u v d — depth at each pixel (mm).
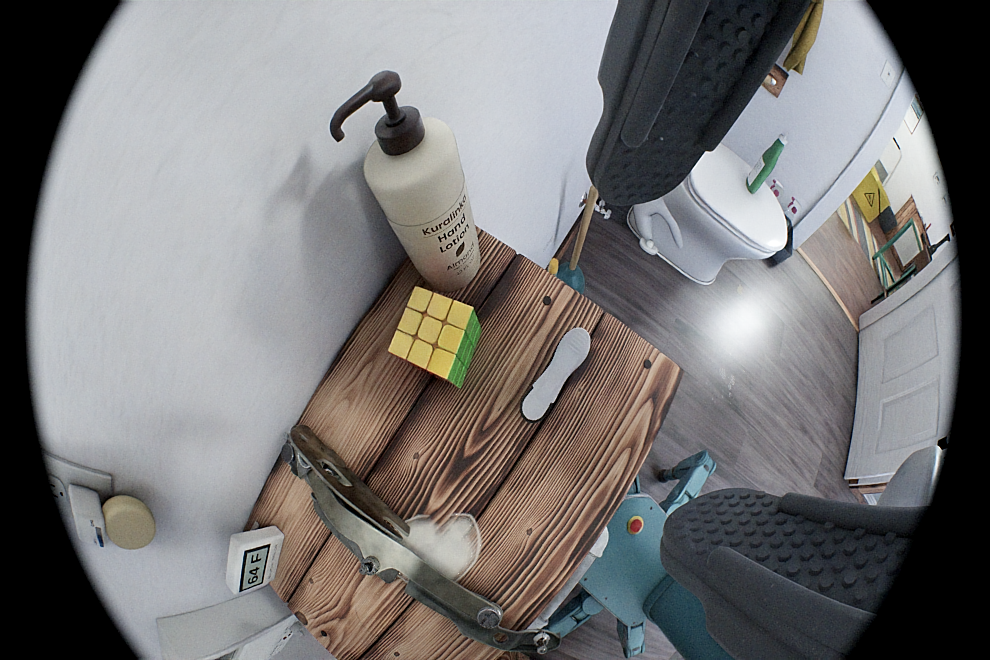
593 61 453
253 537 187
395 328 295
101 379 52
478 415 263
